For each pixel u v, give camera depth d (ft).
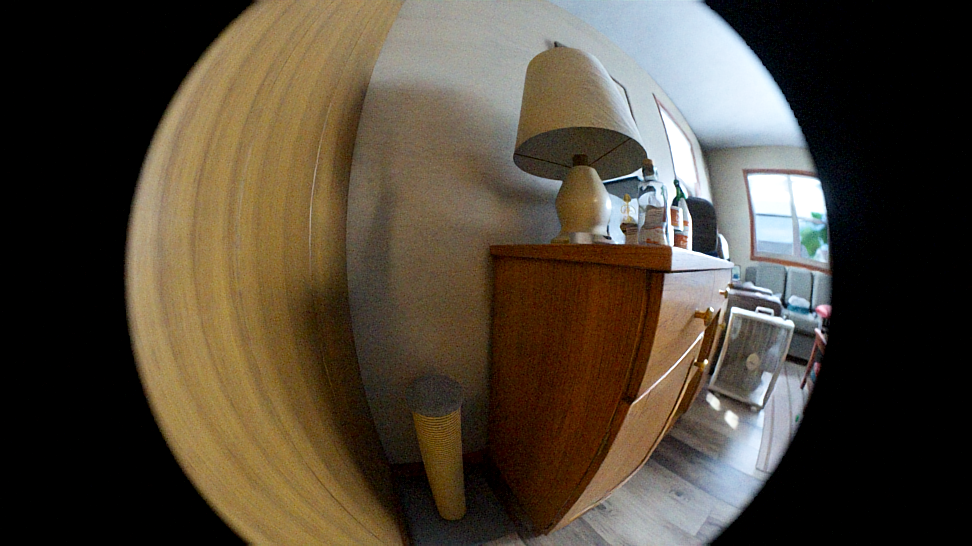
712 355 2.046
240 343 0.264
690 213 1.662
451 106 1.500
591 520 0.966
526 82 1.143
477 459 2.019
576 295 0.922
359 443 0.976
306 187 0.642
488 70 1.548
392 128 1.371
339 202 1.141
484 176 1.689
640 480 1.251
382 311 1.534
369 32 0.672
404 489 1.471
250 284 0.332
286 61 0.210
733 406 1.425
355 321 1.465
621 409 0.633
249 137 0.228
